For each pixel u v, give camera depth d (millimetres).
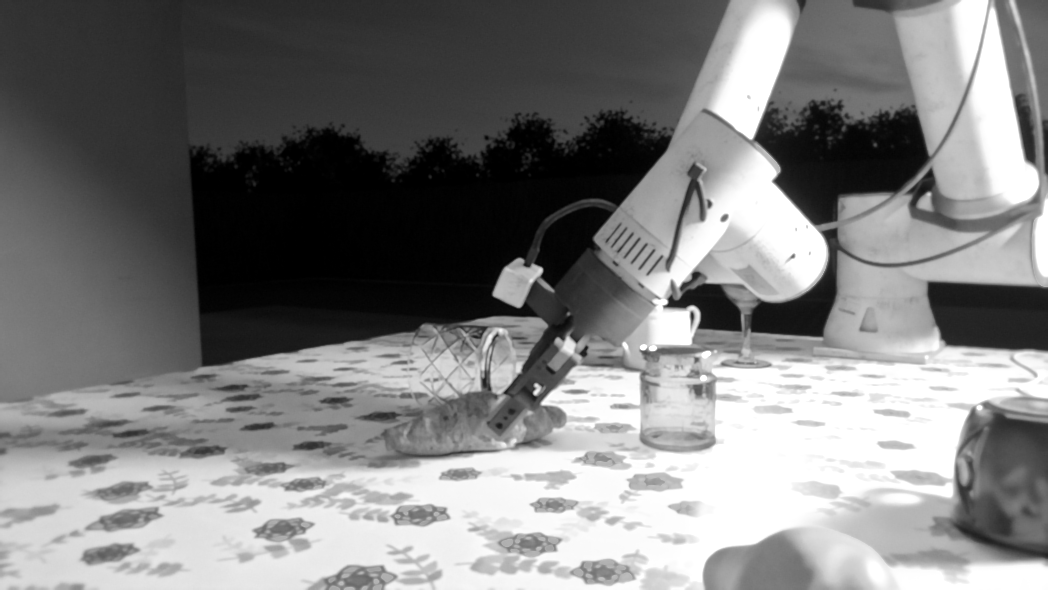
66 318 3036
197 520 511
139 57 3225
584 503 529
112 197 3159
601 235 623
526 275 615
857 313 1049
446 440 633
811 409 777
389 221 15745
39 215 2943
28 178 2907
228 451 668
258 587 414
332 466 621
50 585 421
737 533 474
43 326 2970
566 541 467
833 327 1080
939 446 645
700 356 631
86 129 3067
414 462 628
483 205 14248
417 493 555
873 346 1029
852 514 501
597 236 628
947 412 755
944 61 816
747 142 579
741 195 593
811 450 640
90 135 3080
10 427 764
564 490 556
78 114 3041
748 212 607
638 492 549
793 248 652
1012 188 889
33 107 2911
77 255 3059
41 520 516
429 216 15075
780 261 652
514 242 13898
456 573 427
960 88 828
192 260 3453
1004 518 444
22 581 427
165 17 3307
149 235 3290
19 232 2890
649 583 411
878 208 801
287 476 598
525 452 649
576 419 755
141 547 469
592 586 408
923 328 1028
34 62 2907
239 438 709
